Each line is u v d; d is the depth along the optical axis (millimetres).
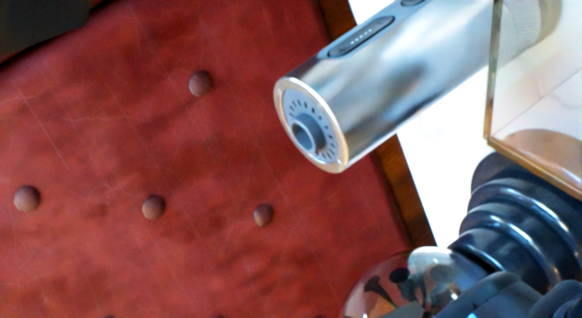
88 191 762
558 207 352
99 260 786
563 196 354
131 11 734
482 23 308
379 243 930
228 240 842
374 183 903
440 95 315
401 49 300
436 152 457
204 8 760
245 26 783
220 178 818
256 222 849
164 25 748
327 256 903
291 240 876
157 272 817
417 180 492
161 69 759
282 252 876
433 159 464
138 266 806
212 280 848
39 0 115
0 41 116
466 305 231
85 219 768
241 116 809
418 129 458
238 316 874
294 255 884
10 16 113
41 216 749
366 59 298
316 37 820
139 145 771
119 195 776
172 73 765
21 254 751
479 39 309
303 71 302
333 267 911
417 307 95
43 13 117
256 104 812
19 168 728
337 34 899
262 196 845
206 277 843
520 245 359
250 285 870
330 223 892
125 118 757
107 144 757
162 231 807
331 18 891
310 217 879
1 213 732
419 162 478
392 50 299
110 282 798
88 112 741
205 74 777
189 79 774
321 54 311
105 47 731
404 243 948
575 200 352
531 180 364
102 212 774
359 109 295
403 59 299
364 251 924
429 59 302
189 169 800
